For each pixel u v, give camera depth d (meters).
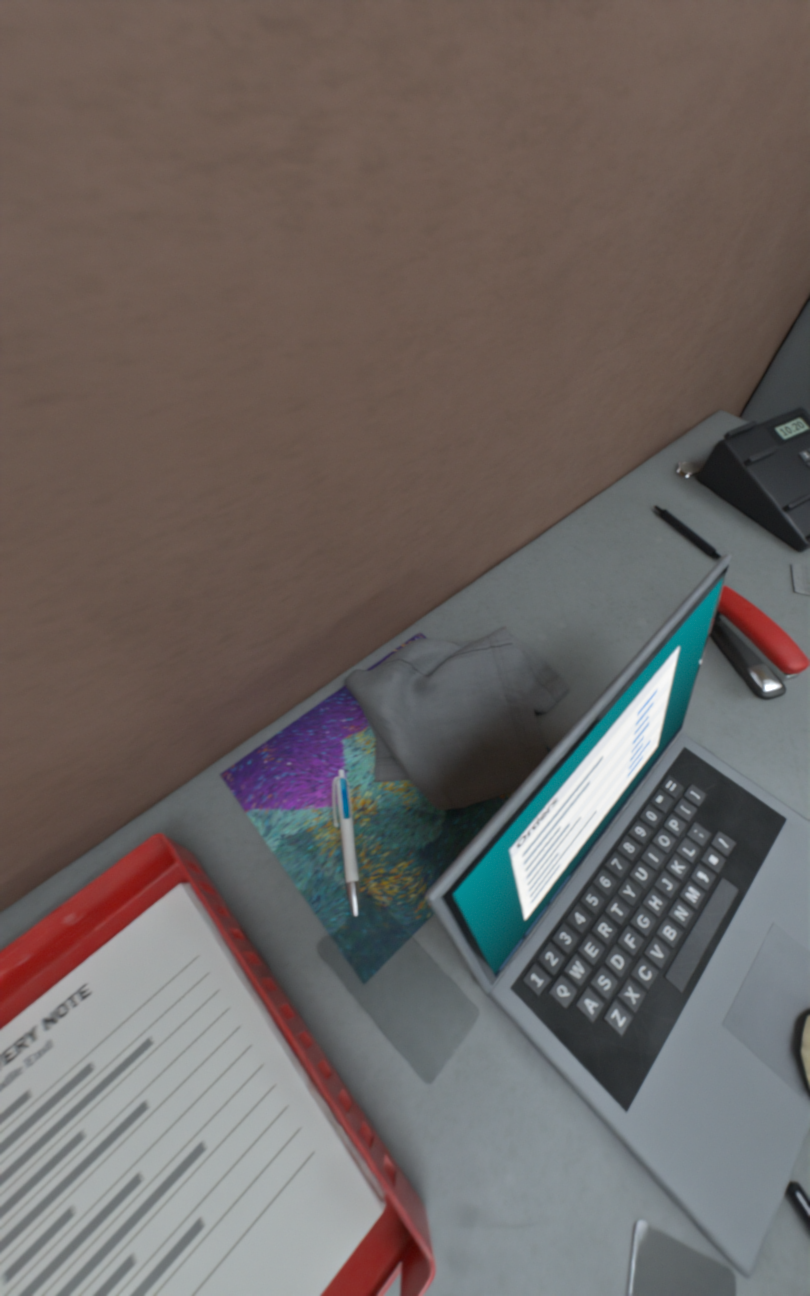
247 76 0.199
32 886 0.439
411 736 0.492
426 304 0.326
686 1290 0.304
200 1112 0.334
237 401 0.282
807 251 0.698
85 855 0.448
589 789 0.332
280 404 0.301
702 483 0.750
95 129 0.181
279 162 0.224
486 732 0.509
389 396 0.355
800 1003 0.373
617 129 0.339
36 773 0.359
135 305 0.222
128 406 0.246
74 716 0.348
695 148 0.404
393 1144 0.341
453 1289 0.305
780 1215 0.322
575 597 0.624
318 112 0.222
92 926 0.409
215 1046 0.354
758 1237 0.306
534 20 0.258
